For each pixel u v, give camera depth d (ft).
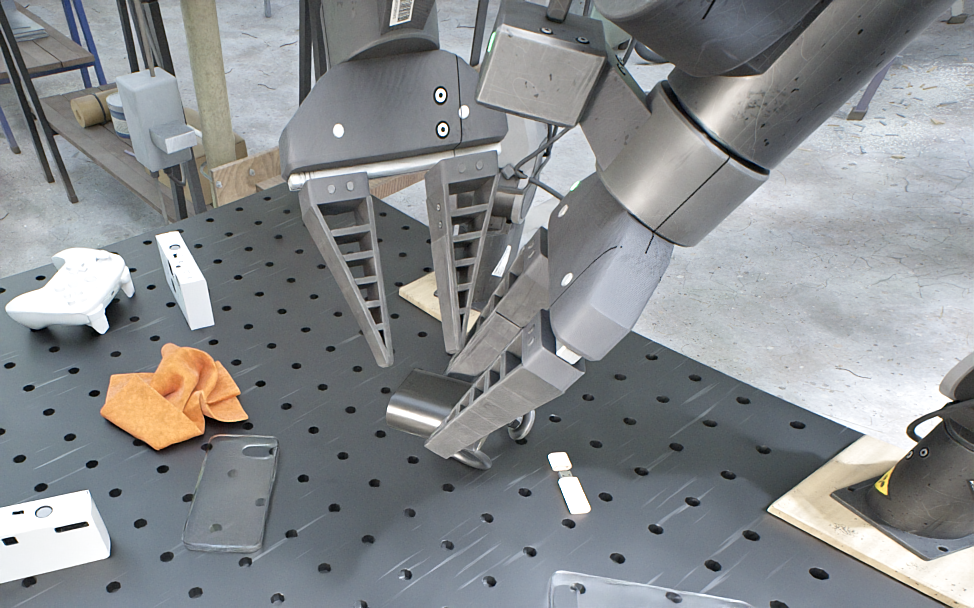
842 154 8.450
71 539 1.873
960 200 7.618
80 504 1.847
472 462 2.156
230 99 10.516
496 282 2.677
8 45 7.503
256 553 1.970
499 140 1.275
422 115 1.202
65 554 1.911
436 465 2.192
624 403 2.361
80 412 2.400
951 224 7.357
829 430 2.239
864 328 6.409
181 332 2.711
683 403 2.349
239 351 2.624
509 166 2.336
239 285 2.929
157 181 4.871
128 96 4.467
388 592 1.869
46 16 12.559
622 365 2.496
